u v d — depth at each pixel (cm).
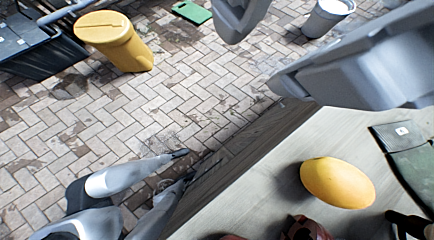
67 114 109.2
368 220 17.4
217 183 24.3
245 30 6.4
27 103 111.6
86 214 27.0
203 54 126.2
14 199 92.5
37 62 103.9
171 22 136.1
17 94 114.1
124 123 107.6
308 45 129.5
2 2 142.3
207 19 135.1
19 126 106.3
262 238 16.8
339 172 13.7
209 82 117.8
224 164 35.0
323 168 14.5
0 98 112.6
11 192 93.6
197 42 129.6
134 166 42.0
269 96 114.6
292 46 128.9
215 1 6.0
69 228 24.7
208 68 122.1
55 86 115.8
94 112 109.8
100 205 30.7
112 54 93.8
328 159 15.5
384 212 17.6
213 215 17.4
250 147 32.1
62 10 96.0
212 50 127.1
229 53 126.3
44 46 98.7
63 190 94.1
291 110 39.2
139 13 139.5
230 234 16.9
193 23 136.0
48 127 106.4
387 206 17.8
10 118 108.0
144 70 117.9
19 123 106.9
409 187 18.1
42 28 97.3
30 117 108.3
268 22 136.9
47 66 110.1
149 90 115.5
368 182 13.0
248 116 109.6
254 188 18.3
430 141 19.6
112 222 29.6
